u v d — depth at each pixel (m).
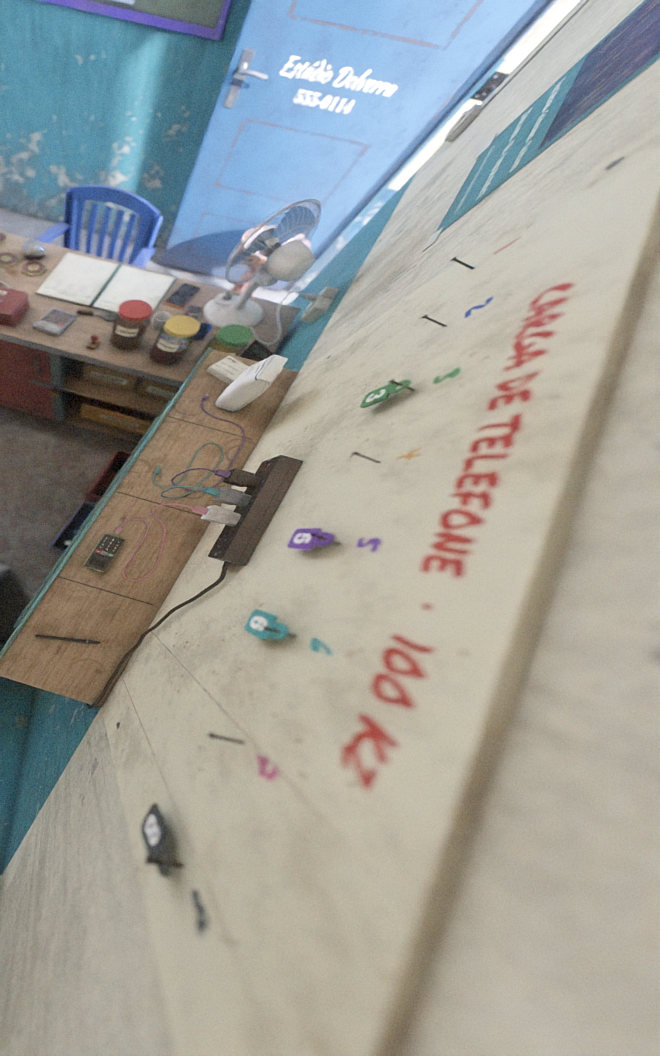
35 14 1.474
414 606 0.254
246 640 0.398
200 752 0.354
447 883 0.167
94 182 2.087
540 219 0.395
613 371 0.240
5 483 1.965
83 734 0.681
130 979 0.285
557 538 0.210
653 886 0.128
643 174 0.308
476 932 0.155
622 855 0.136
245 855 0.251
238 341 0.988
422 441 0.346
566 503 0.215
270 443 0.716
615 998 0.122
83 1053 0.281
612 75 0.463
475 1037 0.140
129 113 1.713
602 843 0.141
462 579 0.236
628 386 0.231
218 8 1.316
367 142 1.478
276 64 1.328
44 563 1.863
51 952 0.386
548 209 0.393
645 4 0.499
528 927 0.145
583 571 0.196
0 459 1.999
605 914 0.132
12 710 1.164
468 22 1.129
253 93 1.422
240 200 1.833
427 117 1.361
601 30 0.572
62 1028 0.313
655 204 0.281
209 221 1.983
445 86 1.273
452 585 0.240
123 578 0.708
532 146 0.536
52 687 0.656
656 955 0.120
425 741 0.201
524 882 0.152
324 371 0.696
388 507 0.333
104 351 1.166
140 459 0.772
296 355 1.001
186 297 1.218
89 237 1.635
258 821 0.258
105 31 1.464
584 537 0.204
